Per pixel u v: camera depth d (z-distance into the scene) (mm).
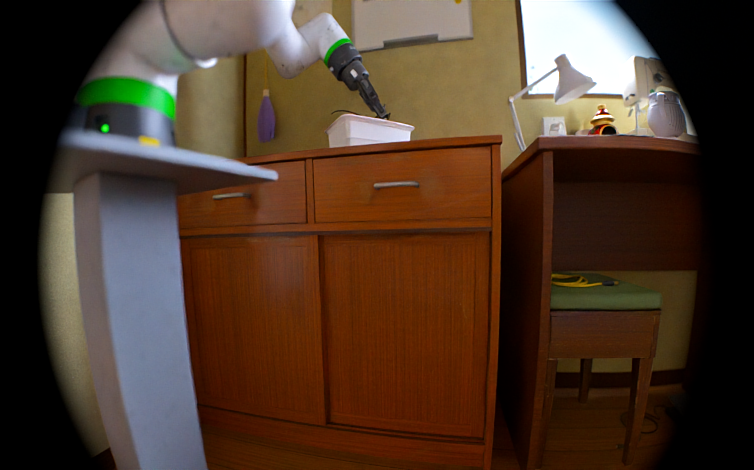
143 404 335
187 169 325
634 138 501
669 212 854
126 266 321
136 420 325
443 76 1029
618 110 911
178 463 373
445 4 991
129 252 324
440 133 1051
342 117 779
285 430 807
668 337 937
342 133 803
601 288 654
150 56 305
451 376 711
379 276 726
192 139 940
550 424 837
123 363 315
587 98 986
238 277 791
